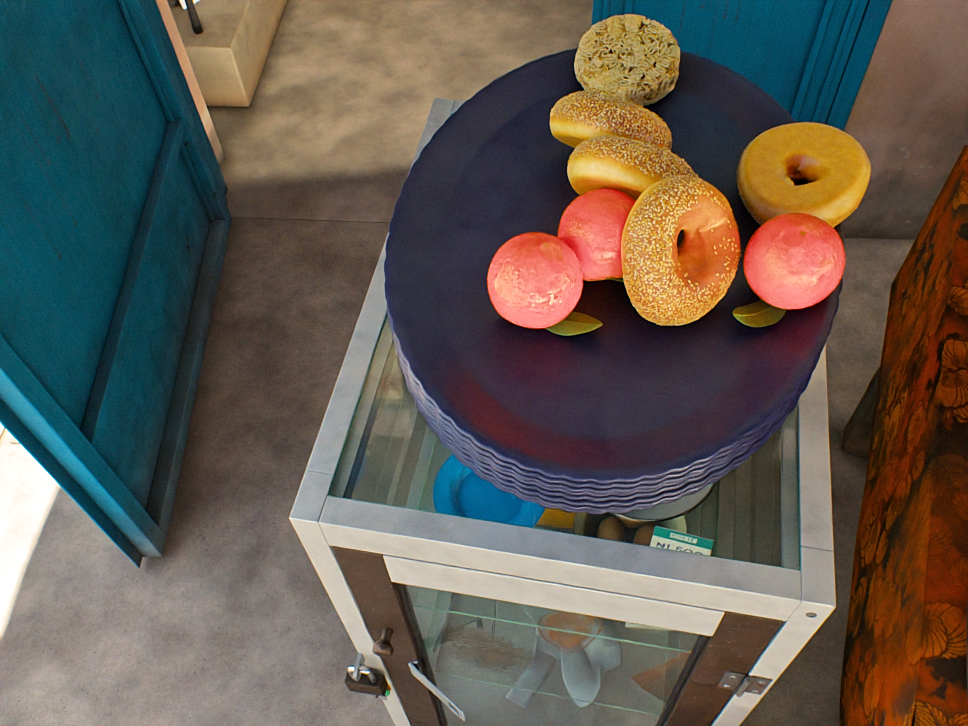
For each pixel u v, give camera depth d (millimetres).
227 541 1689
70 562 1676
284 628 1587
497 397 699
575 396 697
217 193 2067
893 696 864
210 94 2413
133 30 1687
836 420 1797
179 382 1841
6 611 1625
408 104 2427
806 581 665
